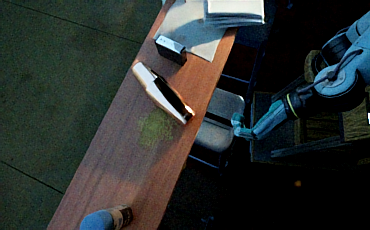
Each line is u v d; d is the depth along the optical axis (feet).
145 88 2.433
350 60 1.278
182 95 2.600
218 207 5.416
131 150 2.461
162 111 2.564
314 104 1.399
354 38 2.334
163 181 2.329
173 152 2.410
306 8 6.883
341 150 4.525
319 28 6.629
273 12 4.023
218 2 2.621
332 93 1.274
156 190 2.308
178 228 5.359
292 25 6.747
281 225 5.168
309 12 6.830
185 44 2.802
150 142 2.466
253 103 5.553
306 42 6.529
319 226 5.087
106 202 2.319
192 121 2.494
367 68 1.233
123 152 2.463
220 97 3.636
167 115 2.542
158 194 2.294
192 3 2.988
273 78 6.286
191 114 2.294
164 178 2.337
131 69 2.771
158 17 2.974
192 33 2.842
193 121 2.493
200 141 3.441
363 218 5.050
